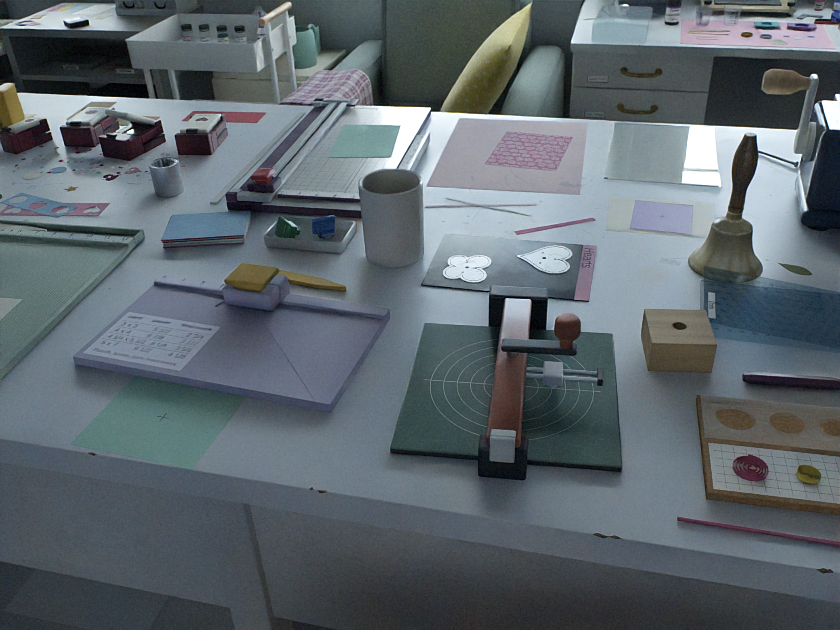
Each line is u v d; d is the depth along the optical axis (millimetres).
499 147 1274
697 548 610
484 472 676
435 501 661
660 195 1113
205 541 822
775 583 607
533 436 710
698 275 935
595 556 639
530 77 2553
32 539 900
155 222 1105
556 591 733
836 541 607
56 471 753
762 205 1076
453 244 1017
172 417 761
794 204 1075
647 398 757
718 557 607
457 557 740
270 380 785
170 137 1371
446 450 700
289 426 745
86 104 1535
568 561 707
